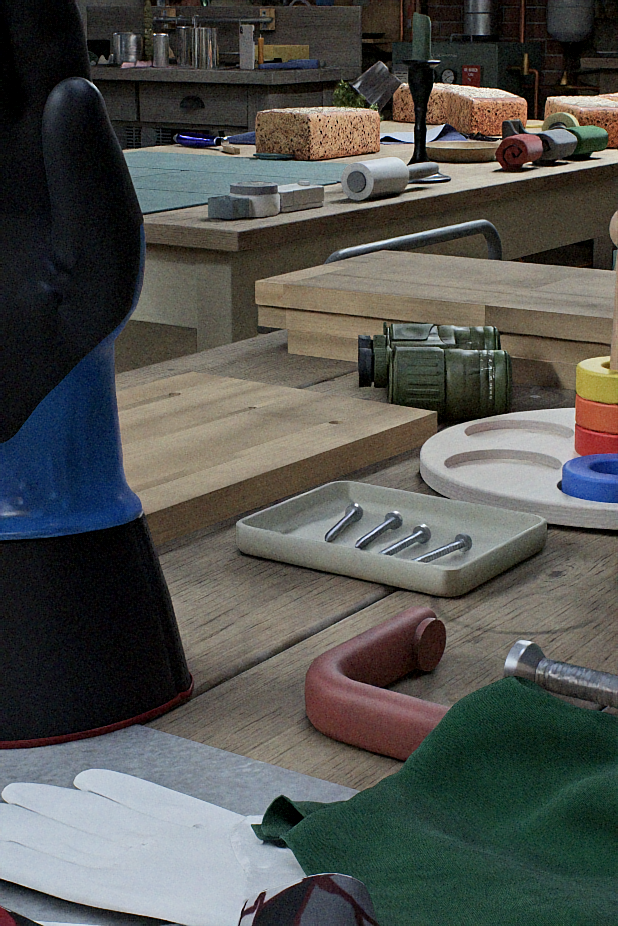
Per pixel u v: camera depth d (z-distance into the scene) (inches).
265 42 234.82
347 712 24.76
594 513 34.66
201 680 27.47
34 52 23.63
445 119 144.40
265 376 49.36
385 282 52.35
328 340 51.66
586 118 122.16
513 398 46.99
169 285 85.29
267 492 36.97
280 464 37.43
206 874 20.48
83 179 22.85
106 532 25.34
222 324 83.63
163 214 86.00
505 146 106.62
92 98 22.57
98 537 25.25
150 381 48.75
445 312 49.28
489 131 133.52
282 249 86.31
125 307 24.14
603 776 21.36
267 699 26.73
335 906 14.92
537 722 22.48
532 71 280.17
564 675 26.05
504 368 43.37
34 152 24.05
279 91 217.30
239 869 20.65
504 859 20.41
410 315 49.93
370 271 54.44
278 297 52.28
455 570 30.92
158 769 24.19
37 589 24.82
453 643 29.03
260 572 32.62
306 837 20.50
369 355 44.49
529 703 22.56
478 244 103.14
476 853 20.35
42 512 24.82
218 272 83.06
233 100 218.88
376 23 311.86
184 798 22.80
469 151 111.93
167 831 21.84
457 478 36.90
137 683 25.73
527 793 22.27
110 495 25.38
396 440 40.84
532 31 293.94
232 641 29.13
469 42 285.11
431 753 22.64
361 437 39.70
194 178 101.44
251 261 83.88
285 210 86.40
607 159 115.09
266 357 51.95
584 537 34.68
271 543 33.02
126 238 23.49
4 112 23.83
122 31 248.50
